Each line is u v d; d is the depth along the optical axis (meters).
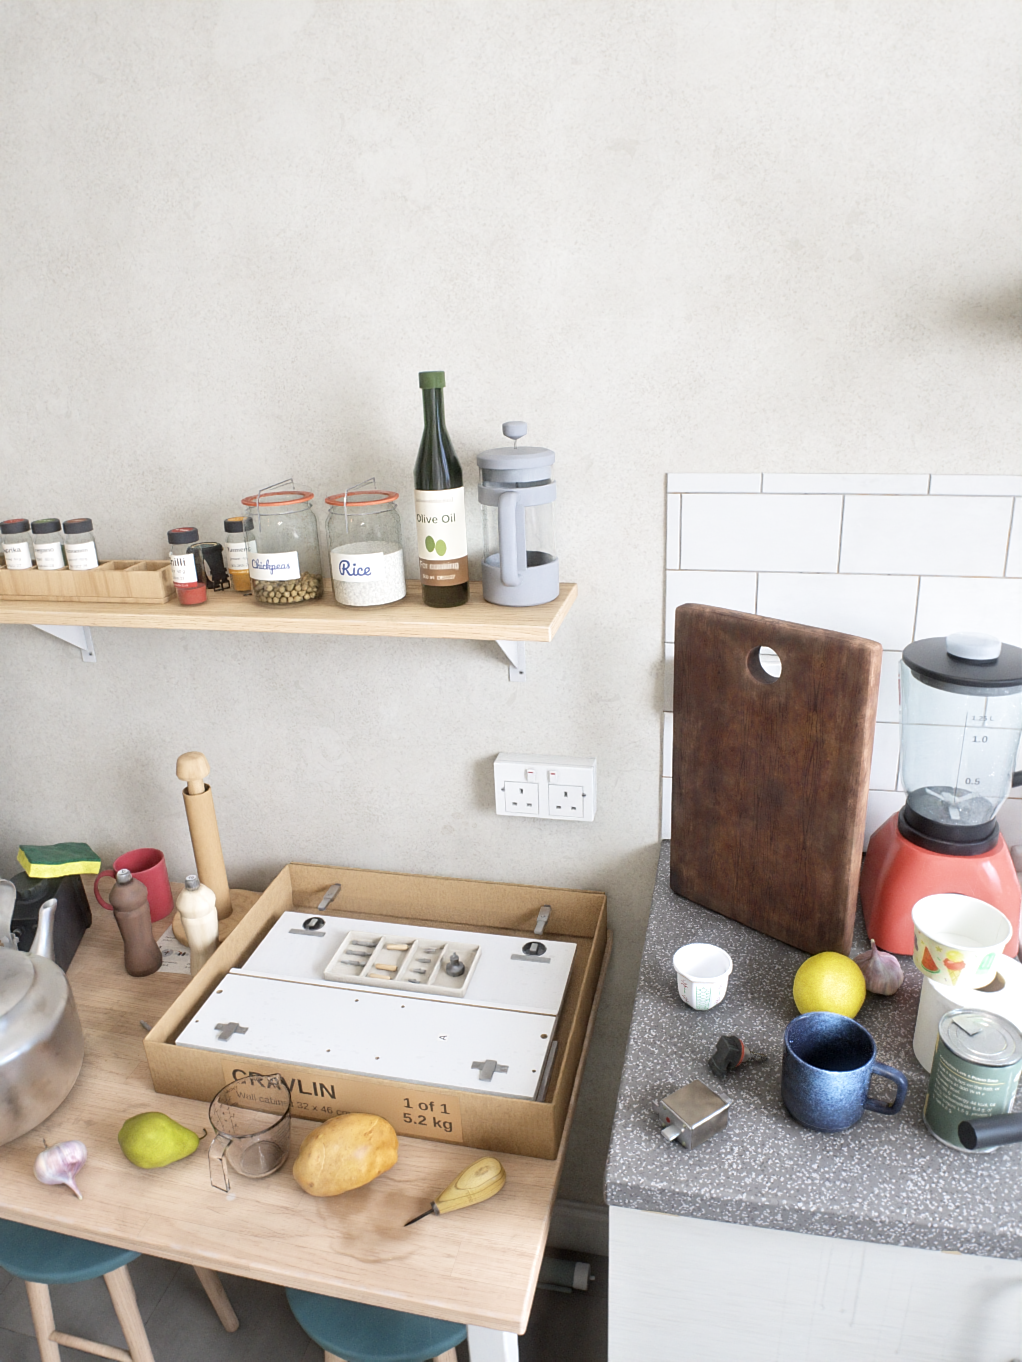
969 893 1.078
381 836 1.535
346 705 1.462
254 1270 0.957
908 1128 0.889
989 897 1.073
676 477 1.222
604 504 1.262
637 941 1.495
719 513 1.226
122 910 1.365
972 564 1.175
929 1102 0.881
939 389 1.119
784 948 1.159
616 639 1.325
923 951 0.942
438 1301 0.912
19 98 1.242
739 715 1.115
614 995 1.542
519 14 1.076
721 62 1.048
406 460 1.302
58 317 1.343
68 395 1.384
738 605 1.263
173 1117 1.146
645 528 1.261
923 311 1.093
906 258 1.077
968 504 1.152
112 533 1.450
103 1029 1.299
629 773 1.394
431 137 1.147
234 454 1.357
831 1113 0.870
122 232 1.277
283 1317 1.651
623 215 1.131
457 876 1.528
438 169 1.159
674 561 1.262
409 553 1.350
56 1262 1.278
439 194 1.169
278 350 1.288
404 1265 0.950
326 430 1.313
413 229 1.191
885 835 1.166
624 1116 0.924
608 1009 1.555
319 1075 1.103
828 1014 0.926
